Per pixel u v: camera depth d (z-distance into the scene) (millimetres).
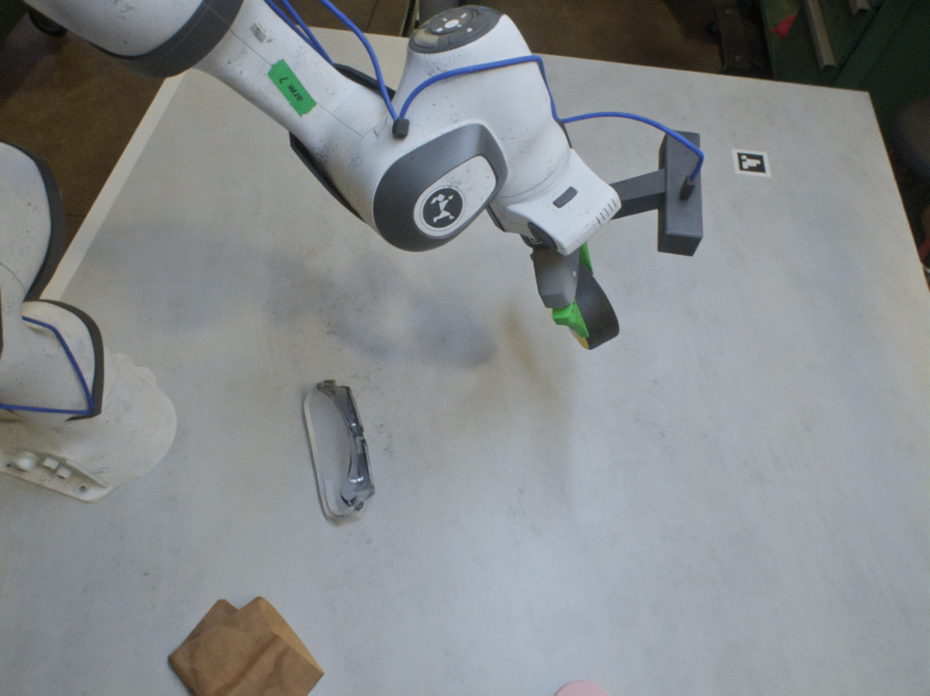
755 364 913
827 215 1068
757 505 806
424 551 759
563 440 840
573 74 1229
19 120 2160
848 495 818
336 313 925
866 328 954
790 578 762
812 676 708
